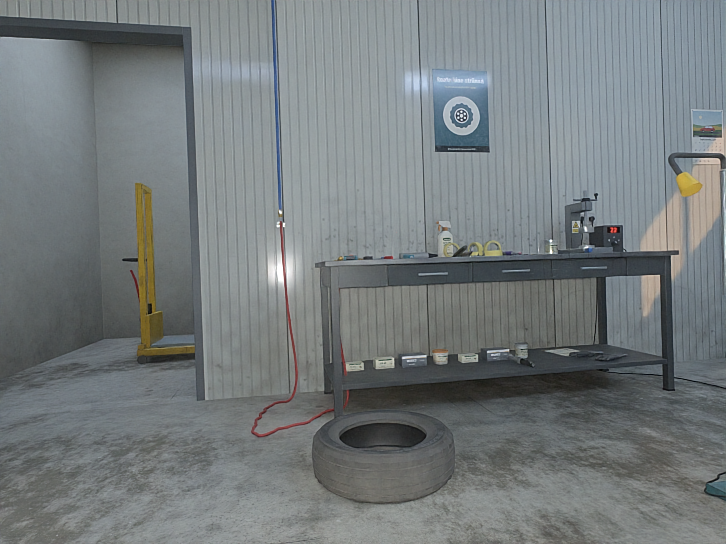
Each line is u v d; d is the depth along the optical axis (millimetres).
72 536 1499
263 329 3129
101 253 6262
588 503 1594
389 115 3281
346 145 3227
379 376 2710
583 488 1700
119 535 1495
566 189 3532
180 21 3027
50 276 4870
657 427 2289
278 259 3146
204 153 3057
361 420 2064
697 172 3742
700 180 3747
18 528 1558
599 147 3581
